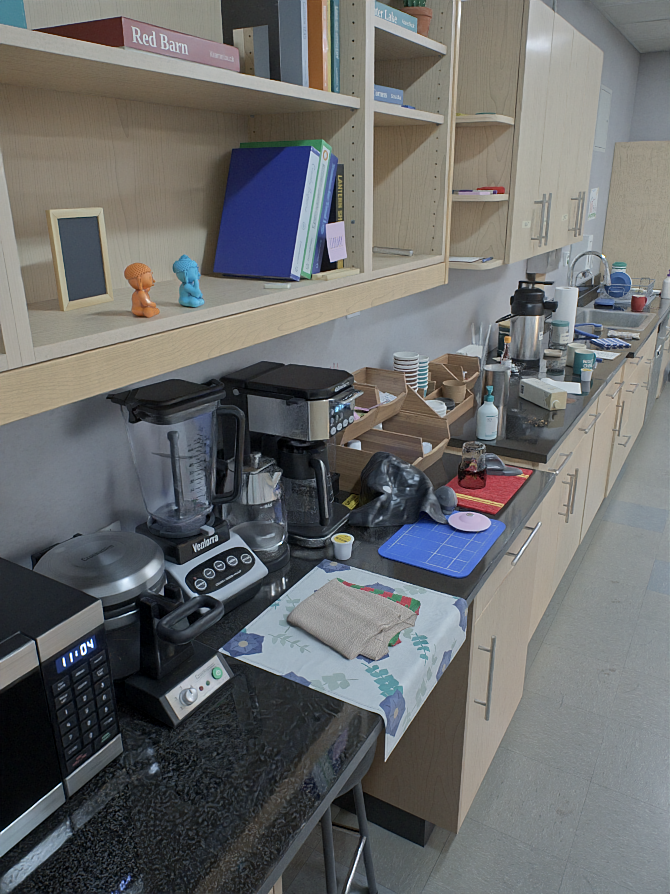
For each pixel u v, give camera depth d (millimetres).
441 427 2096
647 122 5776
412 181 1906
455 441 2296
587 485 3152
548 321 4214
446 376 2635
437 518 1707
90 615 912
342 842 1907
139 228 1359
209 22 1428
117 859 868
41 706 871
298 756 1023
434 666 1275
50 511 1302
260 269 1423
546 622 2857
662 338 4696
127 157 1304
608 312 4556
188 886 834
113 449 1412
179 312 1083
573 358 3169
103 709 962
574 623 2849
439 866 1838
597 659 2633
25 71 953
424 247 1947
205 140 1476
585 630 2805
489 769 2142
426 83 1807
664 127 5727
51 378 876
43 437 1260
